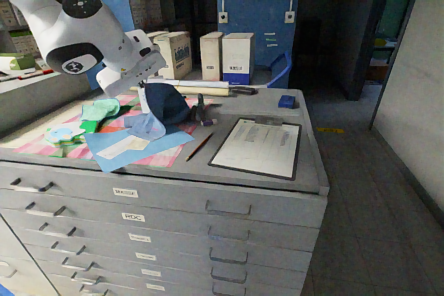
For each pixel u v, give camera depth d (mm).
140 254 808
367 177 1996
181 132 801
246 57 1293
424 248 1414
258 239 663
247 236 665
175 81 1203
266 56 2377
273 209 594
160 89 790
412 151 1923
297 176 592
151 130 809
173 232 718
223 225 658
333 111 3216
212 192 600
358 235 1500
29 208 747
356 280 1258
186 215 664
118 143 742
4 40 2814
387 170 2074
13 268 1058
